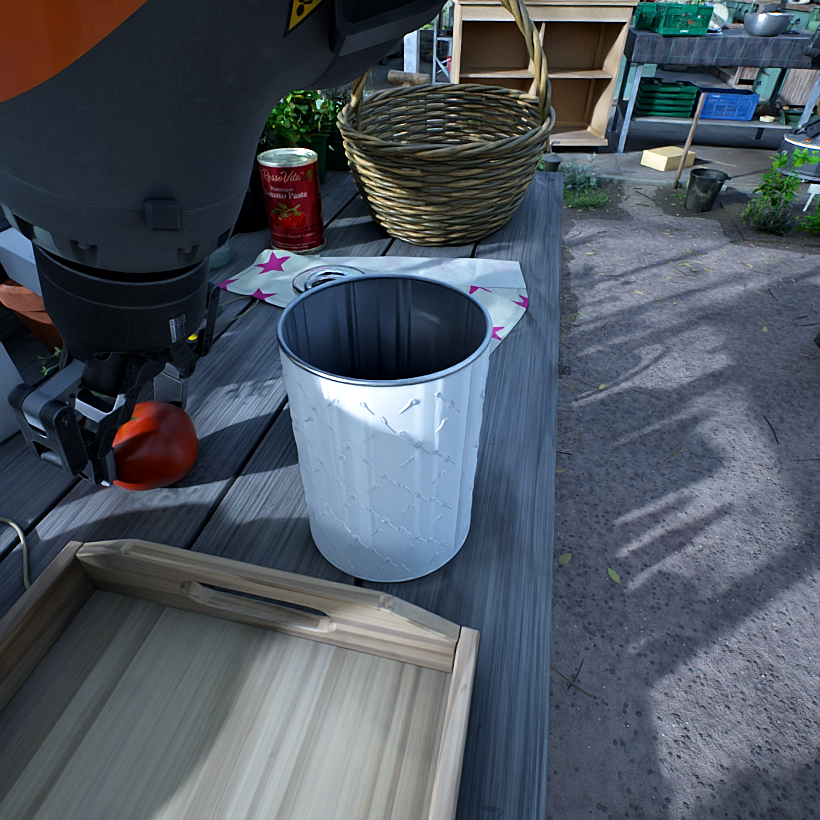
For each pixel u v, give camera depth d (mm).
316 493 292
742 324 2133
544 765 245
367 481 262
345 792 229
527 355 511
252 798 227
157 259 212
